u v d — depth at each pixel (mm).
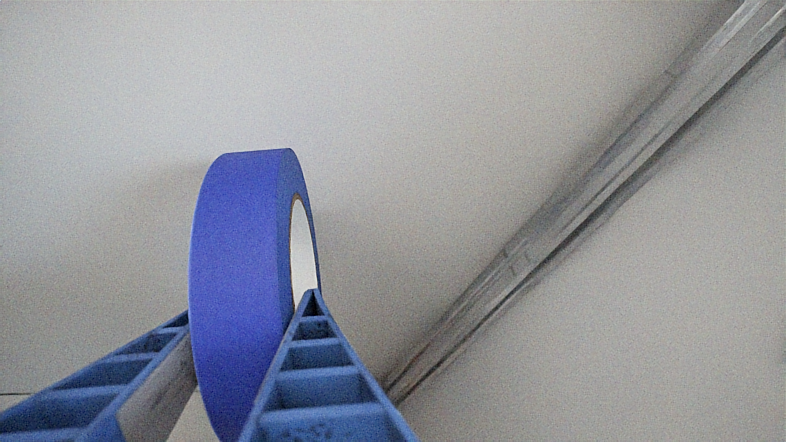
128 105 178
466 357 377
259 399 77
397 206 259
